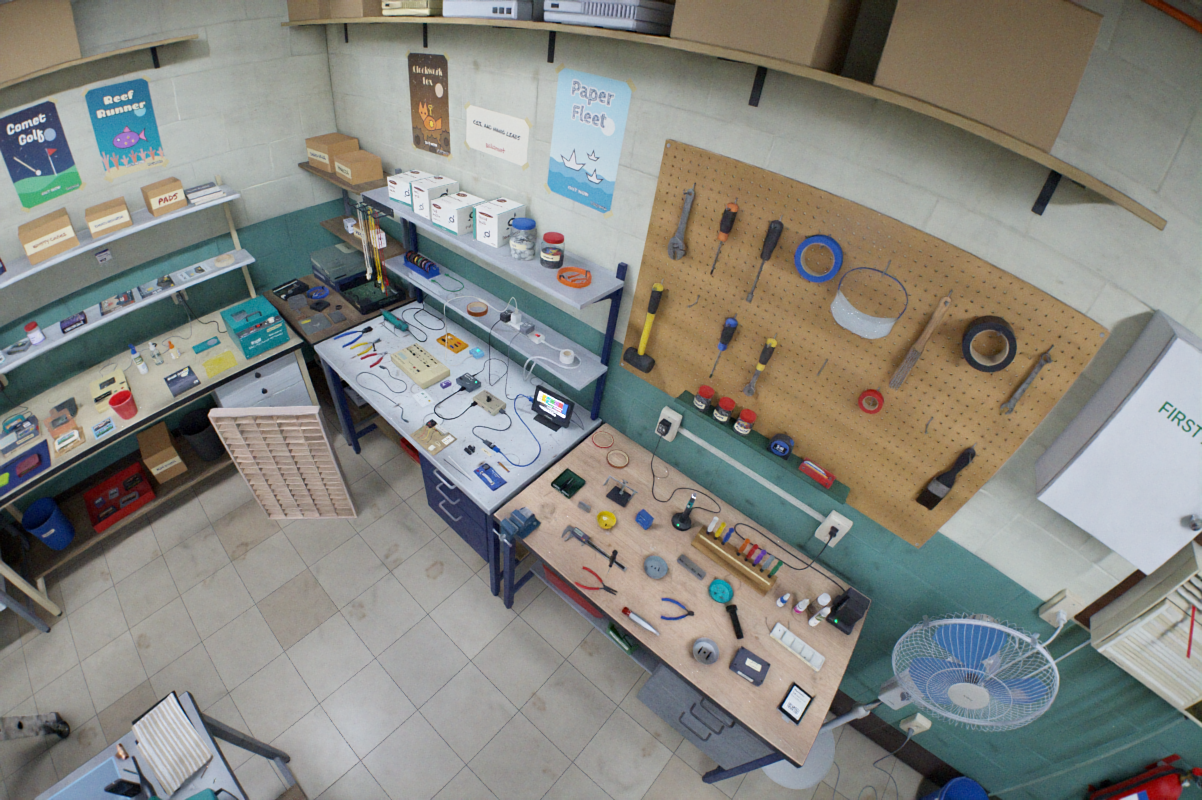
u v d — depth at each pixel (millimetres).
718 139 1125
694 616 1369
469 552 2326
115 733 1428
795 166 1031
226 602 1966
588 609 1967
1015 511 987
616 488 1698
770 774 1622
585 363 1761
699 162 1161
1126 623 745
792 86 943
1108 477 689
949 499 1085
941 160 810
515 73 1436
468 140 1729
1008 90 525
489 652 1968
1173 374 538
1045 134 517
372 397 1954
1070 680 985
